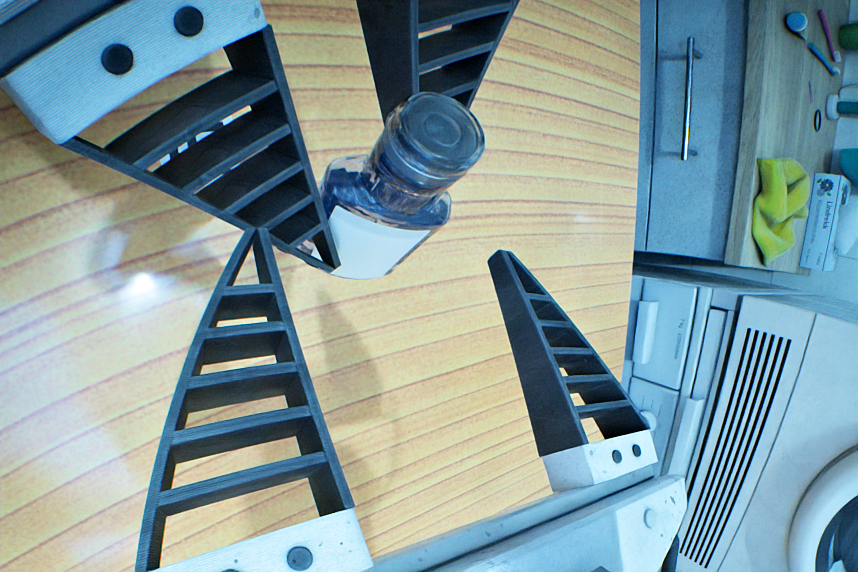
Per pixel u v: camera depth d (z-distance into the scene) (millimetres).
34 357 177
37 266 151
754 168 451
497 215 323
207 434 60
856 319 441
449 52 58
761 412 575
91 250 167
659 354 686
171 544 308
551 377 112
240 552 61
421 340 358
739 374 573
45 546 234
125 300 198
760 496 641
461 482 491
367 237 92
